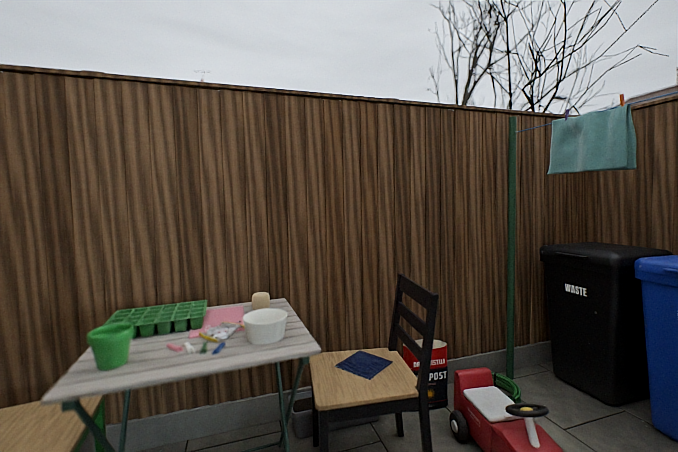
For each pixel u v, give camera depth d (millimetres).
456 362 2084
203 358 961
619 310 1730
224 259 1635
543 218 2265
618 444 1539
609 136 1510
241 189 1646
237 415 1681
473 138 2052
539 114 2191
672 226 1933
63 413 1134
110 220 1474
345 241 1820
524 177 2190
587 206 2392
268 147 1670
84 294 1456
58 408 1163
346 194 1810
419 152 1942
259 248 1683
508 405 1345
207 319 1283
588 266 1814
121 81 1460
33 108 1375
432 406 1815
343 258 1829
